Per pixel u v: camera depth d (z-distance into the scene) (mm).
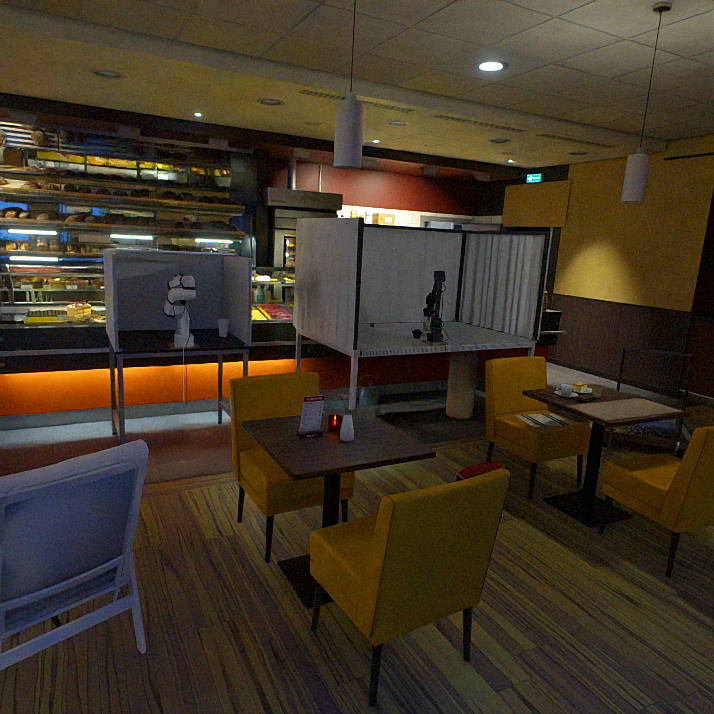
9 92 5486
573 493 3906
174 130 6278
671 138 6585
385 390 6182
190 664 2199
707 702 2158
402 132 6345
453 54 4066
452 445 4745
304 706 2032
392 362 6125
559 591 2796
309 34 3820
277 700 2051
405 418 5406
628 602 2741
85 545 1977
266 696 2066
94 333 4585
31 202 6802
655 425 5248
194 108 5703
